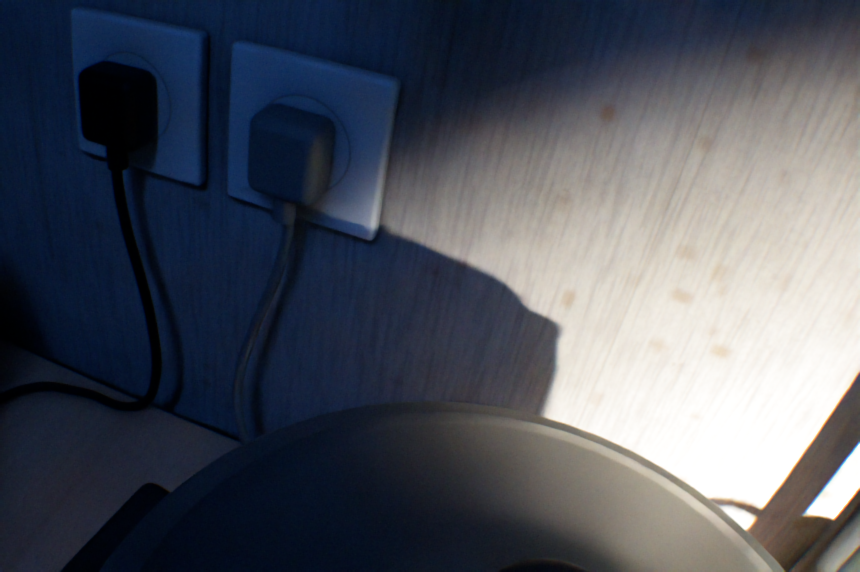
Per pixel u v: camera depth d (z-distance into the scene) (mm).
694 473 377
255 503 203
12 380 446
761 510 377
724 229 299
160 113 343
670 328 334
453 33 290
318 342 408
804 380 326
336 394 427
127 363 476
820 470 350
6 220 439
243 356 388
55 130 383
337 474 215
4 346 469
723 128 276
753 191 286
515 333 363
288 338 414
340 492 207
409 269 361
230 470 230
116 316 453
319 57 313
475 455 229
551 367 367
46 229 430
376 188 331
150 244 408
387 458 223
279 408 450
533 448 239
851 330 304
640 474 240
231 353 436
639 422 369
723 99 270
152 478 409
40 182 410
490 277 349
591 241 322
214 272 404
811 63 251
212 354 442
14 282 471
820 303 302
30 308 480
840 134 262
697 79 269
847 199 274
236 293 407
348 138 320
